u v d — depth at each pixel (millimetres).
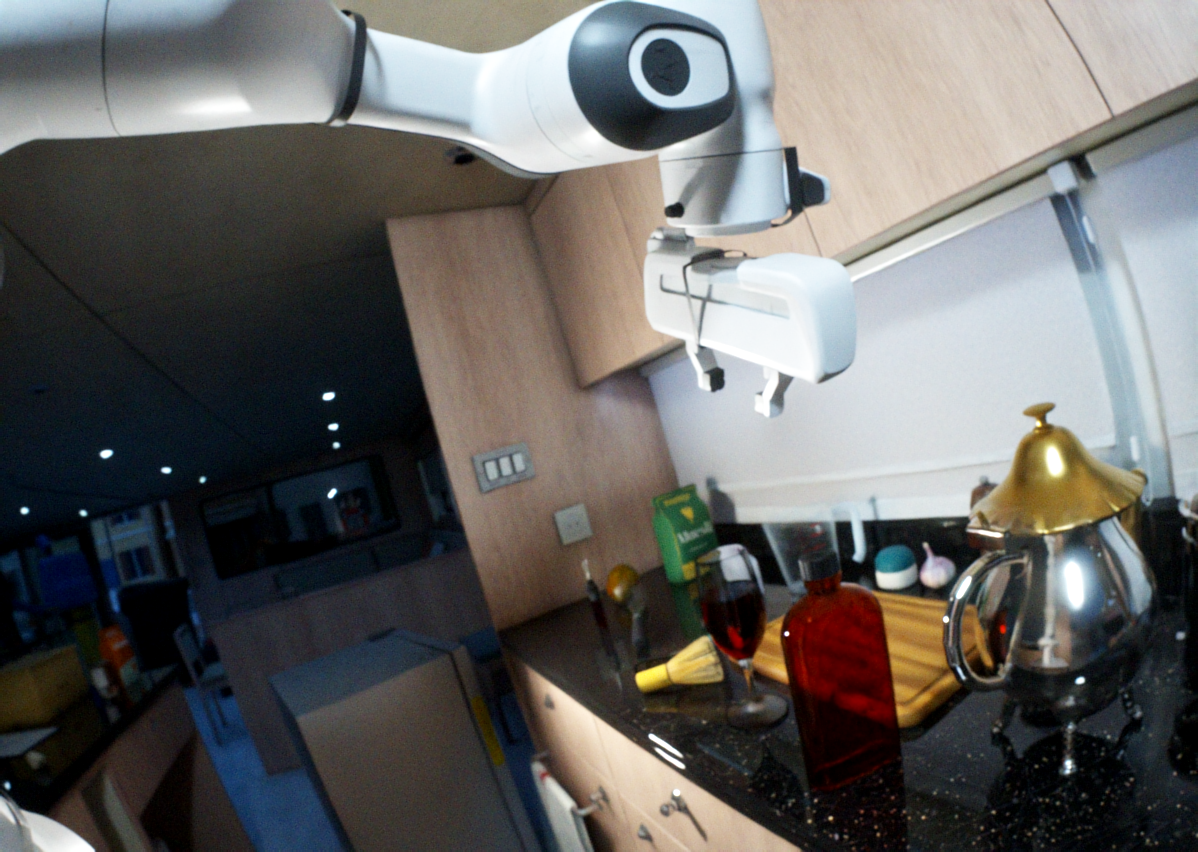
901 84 472
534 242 1396
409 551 5288
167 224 910
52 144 553
